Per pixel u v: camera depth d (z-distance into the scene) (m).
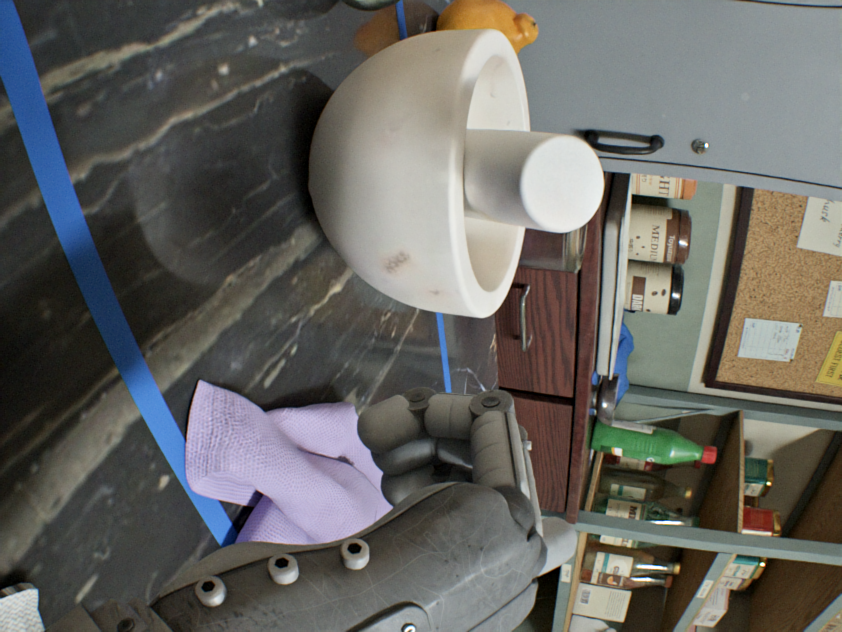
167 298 0.221
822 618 1.119
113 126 0.181
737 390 1.335
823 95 0.565
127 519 0.207
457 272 0.253
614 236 0.785
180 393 0.233
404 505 0.125
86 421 0.186
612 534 1.175
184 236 0.225
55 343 0.171
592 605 1.685
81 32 0.157
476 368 0.661
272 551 0.112
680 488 1.672
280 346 0.300
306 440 0.309
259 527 0.273
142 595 0.215
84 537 0.186
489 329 0.694
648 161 0.733
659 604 1.944
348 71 0.324
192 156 0.222
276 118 0.270
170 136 0.208
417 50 0.246
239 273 0.262
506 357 0.948
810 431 1.339
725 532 1.089
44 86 0.149
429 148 0.231
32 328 0.161
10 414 0.155
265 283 0.282
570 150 0.199
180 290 0.227
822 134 0.595
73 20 0.152
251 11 0.236
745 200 1.038
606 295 0.851
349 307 0.366
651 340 1.373
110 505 0.198
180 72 0.205
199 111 0.220
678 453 1.066
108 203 0.185
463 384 0.621
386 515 0.125
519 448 0.146
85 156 0.172
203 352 0.245
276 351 0.297
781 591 1.512
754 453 1.468
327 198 0.269
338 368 0.362
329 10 0.294
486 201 0.229
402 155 0.235
